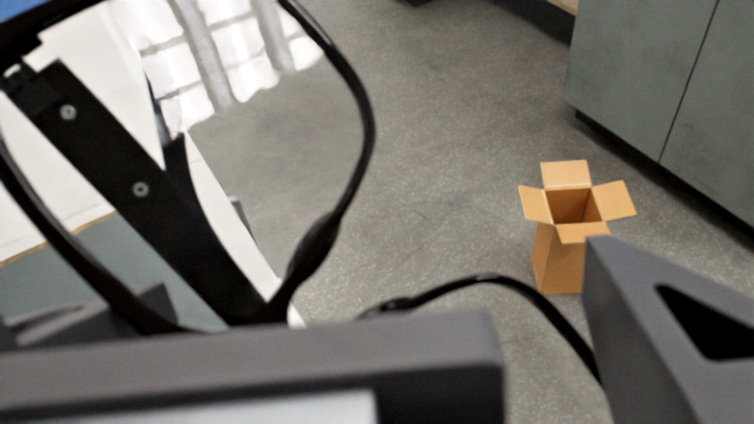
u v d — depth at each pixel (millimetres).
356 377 51
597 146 1741
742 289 1369
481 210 1615
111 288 91
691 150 1411
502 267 1478
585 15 1514
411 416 54
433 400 53
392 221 1619
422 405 53
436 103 1955
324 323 56
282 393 52
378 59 2166
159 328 92
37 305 448
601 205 1241
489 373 51
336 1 2494
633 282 94
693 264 1429
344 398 52
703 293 89
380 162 1786
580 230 1191
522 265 1477
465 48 2159
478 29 2237
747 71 1199
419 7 2392
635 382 90
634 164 1676
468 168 1731
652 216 1542
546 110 1875
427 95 1989
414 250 1543
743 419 69
